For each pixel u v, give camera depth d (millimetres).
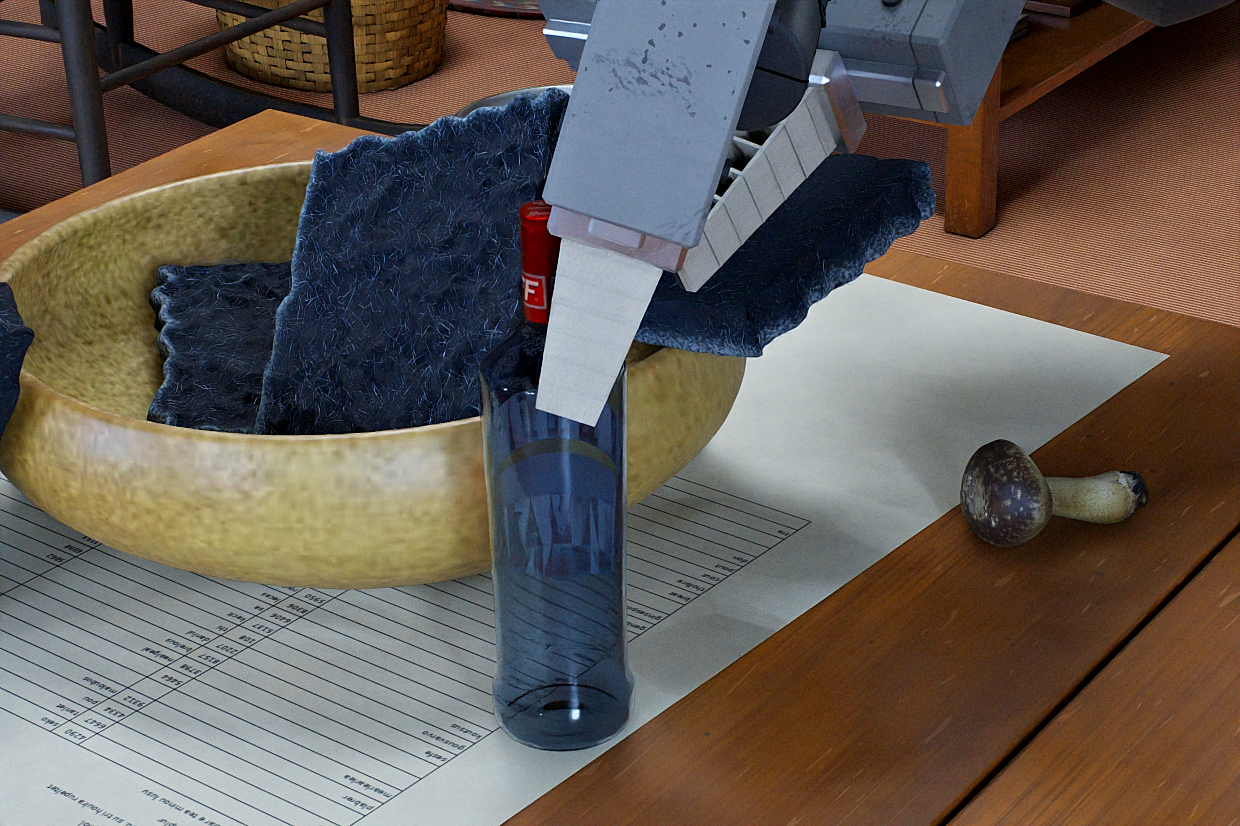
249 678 807
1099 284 2969
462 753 768
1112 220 3137
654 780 755
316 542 784
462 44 3774
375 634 829
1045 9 3383
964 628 826
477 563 806
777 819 736
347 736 777
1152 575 854
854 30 773
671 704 790
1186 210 3161
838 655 814
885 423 955
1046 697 790
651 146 629
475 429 786
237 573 801
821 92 773
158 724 785
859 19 774
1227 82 3570
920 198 864
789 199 860
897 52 771
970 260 3037
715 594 848
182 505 785
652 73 621
